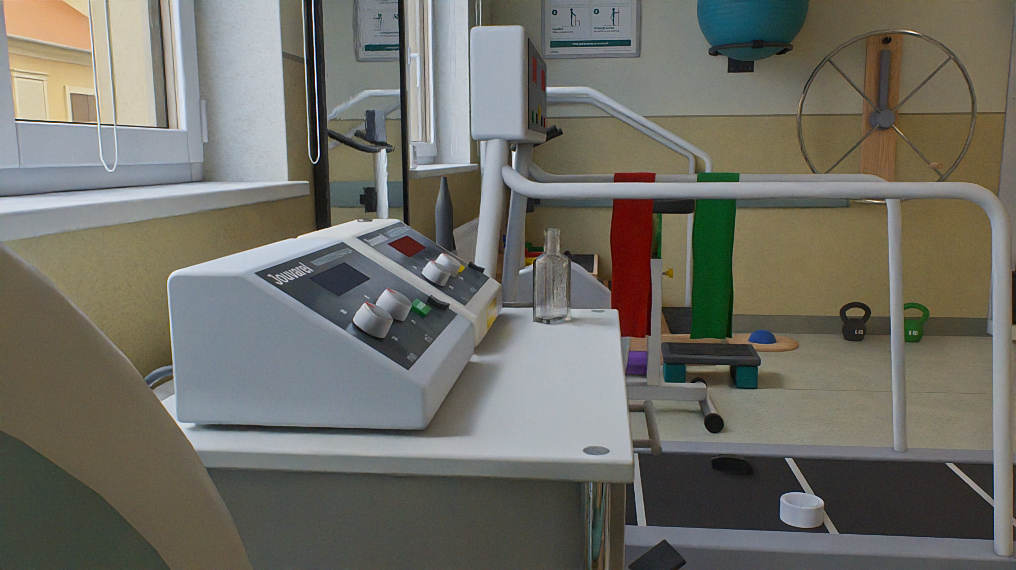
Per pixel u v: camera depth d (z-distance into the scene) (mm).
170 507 302
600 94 3971
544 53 4748
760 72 4657
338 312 738
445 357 793
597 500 669
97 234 1052
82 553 299
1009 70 4512
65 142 1231
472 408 787
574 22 4713
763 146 4718
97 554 299
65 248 989
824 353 4368
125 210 1051
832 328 4835
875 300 4788
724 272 2477
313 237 998
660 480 2332
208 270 706
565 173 4858
